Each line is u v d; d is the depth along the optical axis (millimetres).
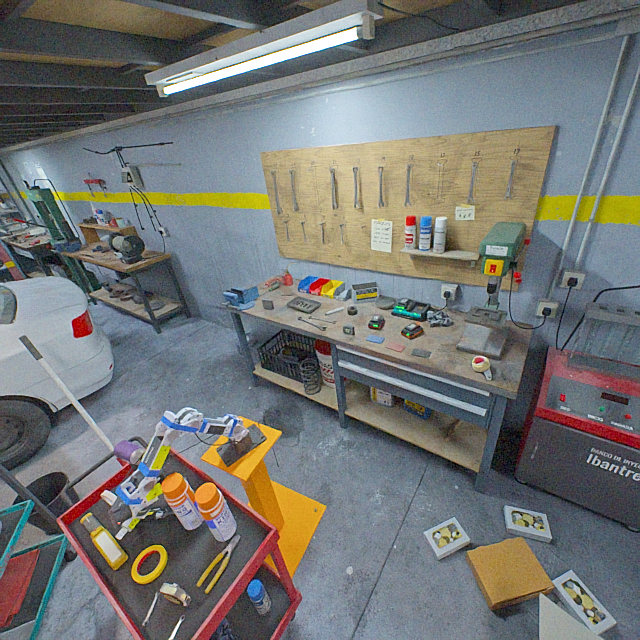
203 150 2701
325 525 1863
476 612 1471
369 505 1936
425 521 1827
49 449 2575
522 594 1452
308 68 1829
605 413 1481
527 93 1398
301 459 2259
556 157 1447
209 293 3813
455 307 2089
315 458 2255
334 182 2121
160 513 1233
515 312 1886
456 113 1578
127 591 1046
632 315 1419
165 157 3034
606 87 1261
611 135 1316
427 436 2097
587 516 1765
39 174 5007
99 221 4362
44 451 2562
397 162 1830
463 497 1921
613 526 1711
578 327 1734
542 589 1477
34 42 1062
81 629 1564
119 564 1105
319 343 2516
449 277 1989
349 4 937
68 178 4481
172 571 1082
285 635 1469
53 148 4290
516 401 2172
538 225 1611
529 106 1415
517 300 1846
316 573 1664
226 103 2274
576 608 1411
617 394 1496
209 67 1373
